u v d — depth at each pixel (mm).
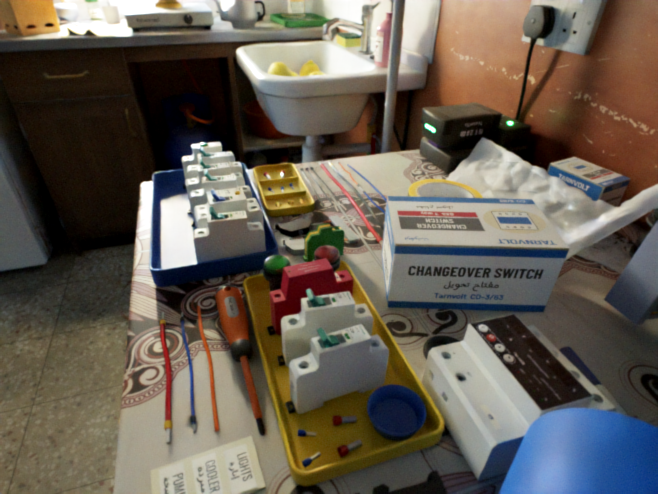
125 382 386
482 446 297
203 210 537
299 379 328
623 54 605
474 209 479
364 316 381
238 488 307
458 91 985
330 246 537
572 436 237
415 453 332
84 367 1355
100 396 1266
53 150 1570
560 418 255
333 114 1131
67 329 1492
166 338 430
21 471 1081
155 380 388
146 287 497
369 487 310
